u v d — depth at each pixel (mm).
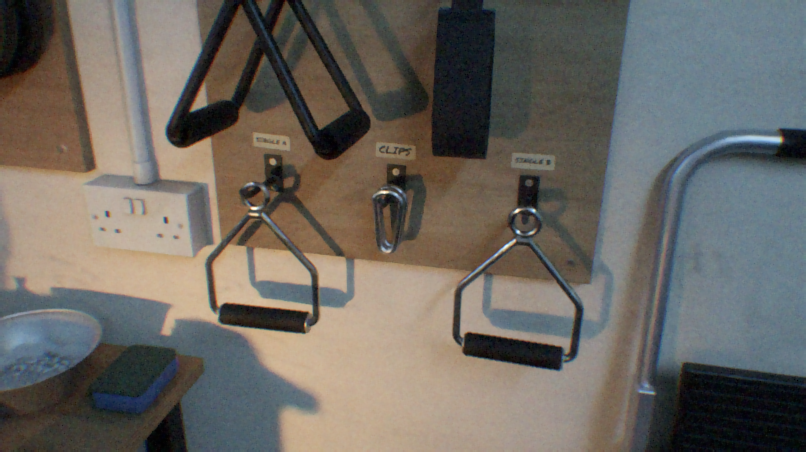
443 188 725
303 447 942
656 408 792
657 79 651
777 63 622
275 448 955
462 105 594
